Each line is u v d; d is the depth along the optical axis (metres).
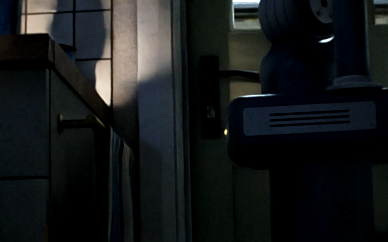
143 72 1.800
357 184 1.387
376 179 2.027
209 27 2.093
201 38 2.090
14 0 1.277
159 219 1.750
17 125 1.202
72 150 1.379
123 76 1.823
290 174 1.396
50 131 1.222
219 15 2.097
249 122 1.305
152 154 1.772
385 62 2.061
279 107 1.301
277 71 1.440
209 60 2.075
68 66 1.342
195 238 2.015
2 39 1.203
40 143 1.197
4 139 1.200
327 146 1.295
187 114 2.028
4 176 1.192
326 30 1.462
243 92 2.065
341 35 1.313
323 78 1.420
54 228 1.219
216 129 2.049
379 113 1.277
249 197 2.034
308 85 1.413
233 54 2.080
